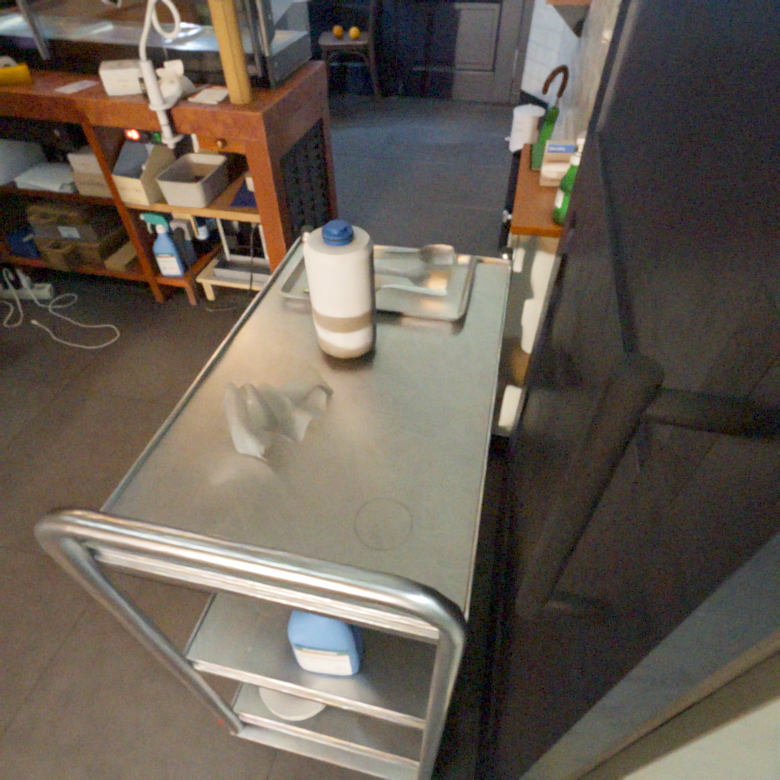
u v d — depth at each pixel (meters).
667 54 0.497
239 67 1.562
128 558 0.513
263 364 0.715
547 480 0.776
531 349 1.272
